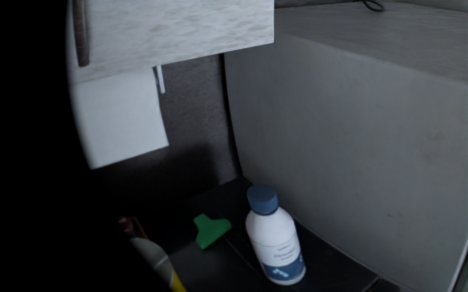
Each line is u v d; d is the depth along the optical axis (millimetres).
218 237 311
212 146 574
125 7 179
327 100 377
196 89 531
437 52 379
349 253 426
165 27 220
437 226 317
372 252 392
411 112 311
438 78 291
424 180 316
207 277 234
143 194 400
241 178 461
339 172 391
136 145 289
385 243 371
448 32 518
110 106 252
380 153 343
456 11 839
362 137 354
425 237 330
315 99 390
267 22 331
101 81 243
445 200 306
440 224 315
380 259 386
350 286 289
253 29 315
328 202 422
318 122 395
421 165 315
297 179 457
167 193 458
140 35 197
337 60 356
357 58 339
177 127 492
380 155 344
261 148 508
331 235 441
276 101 445
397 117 322
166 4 218
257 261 294
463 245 302
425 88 298
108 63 168
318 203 438
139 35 196
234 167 633
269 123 470
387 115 328
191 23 246
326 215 434
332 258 333
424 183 317
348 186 387
